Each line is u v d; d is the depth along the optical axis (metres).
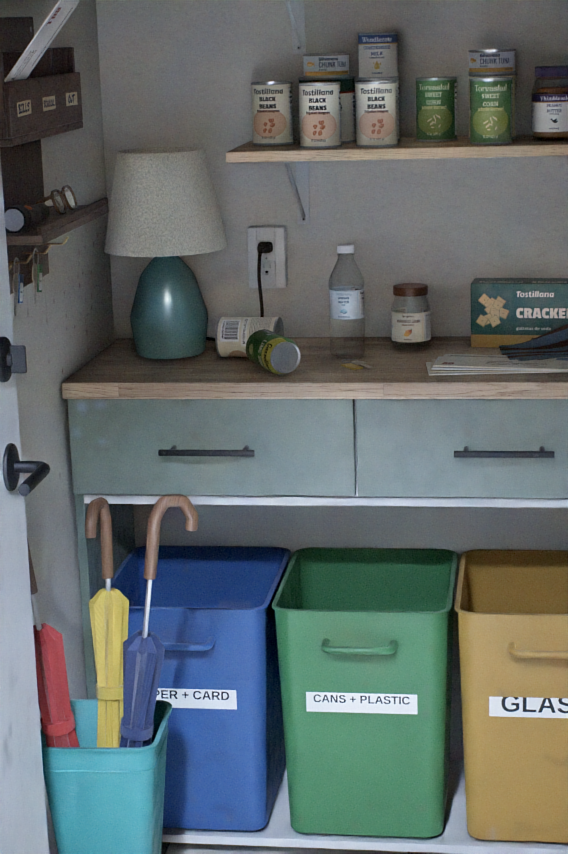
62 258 2.981
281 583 3.164
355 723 3.064
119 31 3.216
